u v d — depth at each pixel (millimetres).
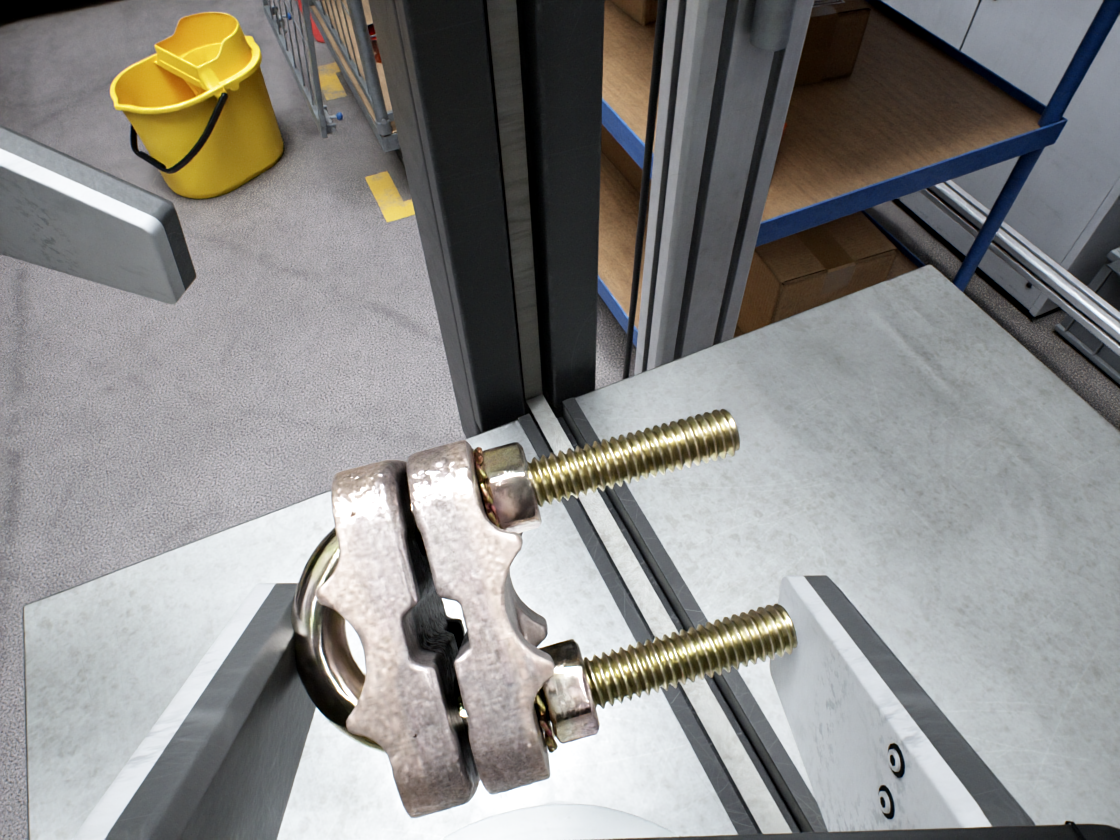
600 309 1624
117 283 142
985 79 1133
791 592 120
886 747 88
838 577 390
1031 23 1351
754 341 490
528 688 98
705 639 112
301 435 1437
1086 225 1388
